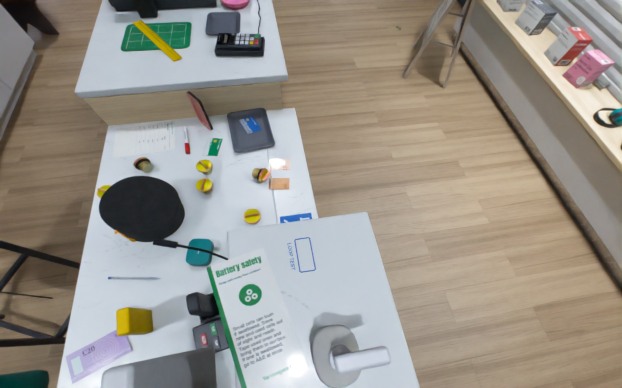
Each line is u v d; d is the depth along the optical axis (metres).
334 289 0.454
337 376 0.290
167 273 0.782
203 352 0.533
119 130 1.011
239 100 1.022
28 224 1.589
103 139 1.892
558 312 1.481
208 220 0.862
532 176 1.895
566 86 1.672
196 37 1.032
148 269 0.785
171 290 0.761
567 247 1.660
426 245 1.630
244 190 0.916
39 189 1.696
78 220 1.613
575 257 1.632
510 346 1.394
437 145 1.987
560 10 1.875
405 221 1.697
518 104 1.979
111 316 0.724
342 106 2.127
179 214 0.805
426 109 2.151
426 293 1.501
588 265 1.612
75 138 1.887
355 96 2.184
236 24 1.071
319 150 1.921
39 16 2.276
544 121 1.809
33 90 2.080
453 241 1.648
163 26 1.050
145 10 1.046
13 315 1.367
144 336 0.706
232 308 0.433
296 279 0.459
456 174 1.875
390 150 1.947
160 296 0.752
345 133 2.002
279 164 0.968
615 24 1.589
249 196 0.907
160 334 0.710
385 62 2.397
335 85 2.233
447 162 1.919
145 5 1.031
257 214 0.829
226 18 1.092
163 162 0.954
